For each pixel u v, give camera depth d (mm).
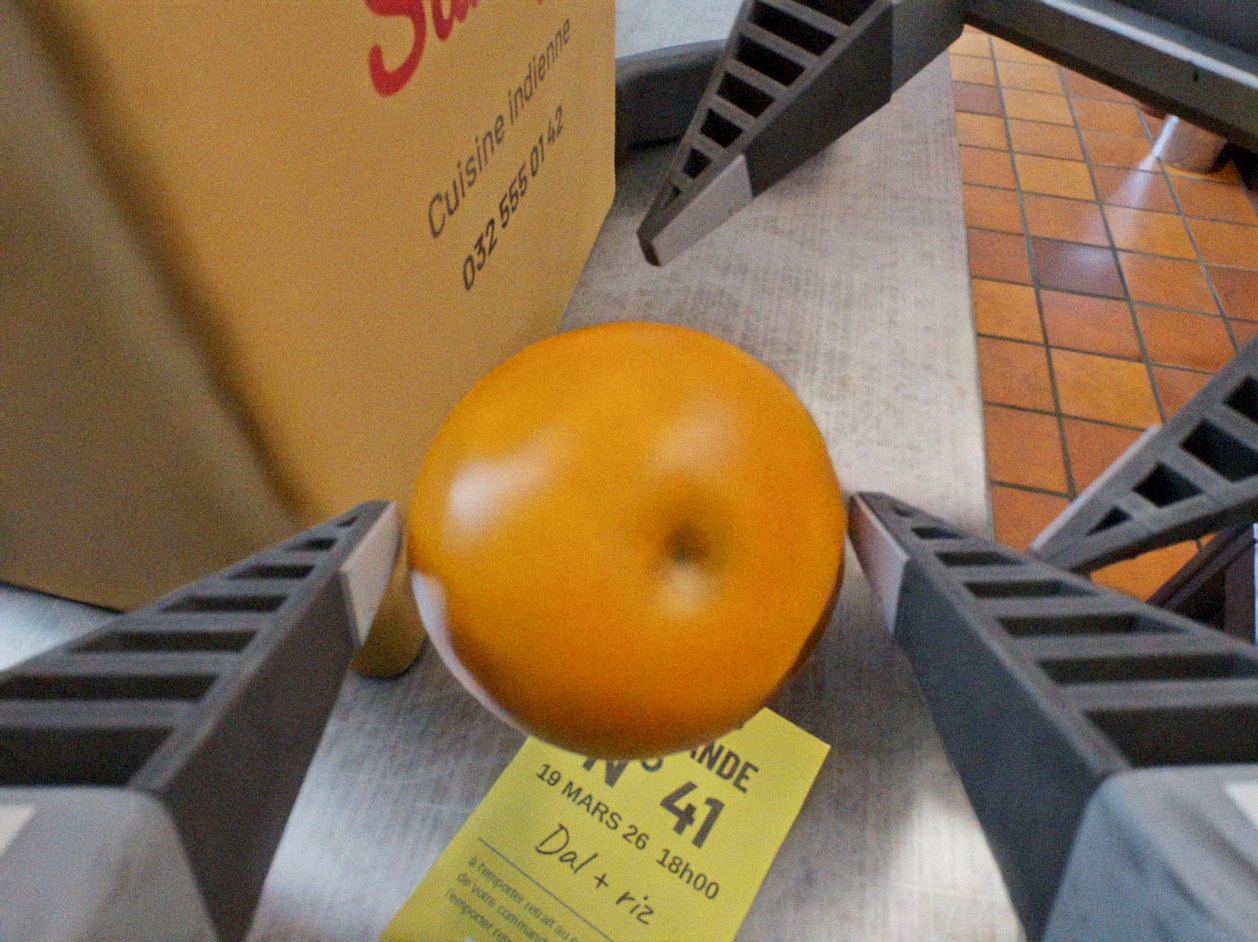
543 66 248
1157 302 1713
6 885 52
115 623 85
